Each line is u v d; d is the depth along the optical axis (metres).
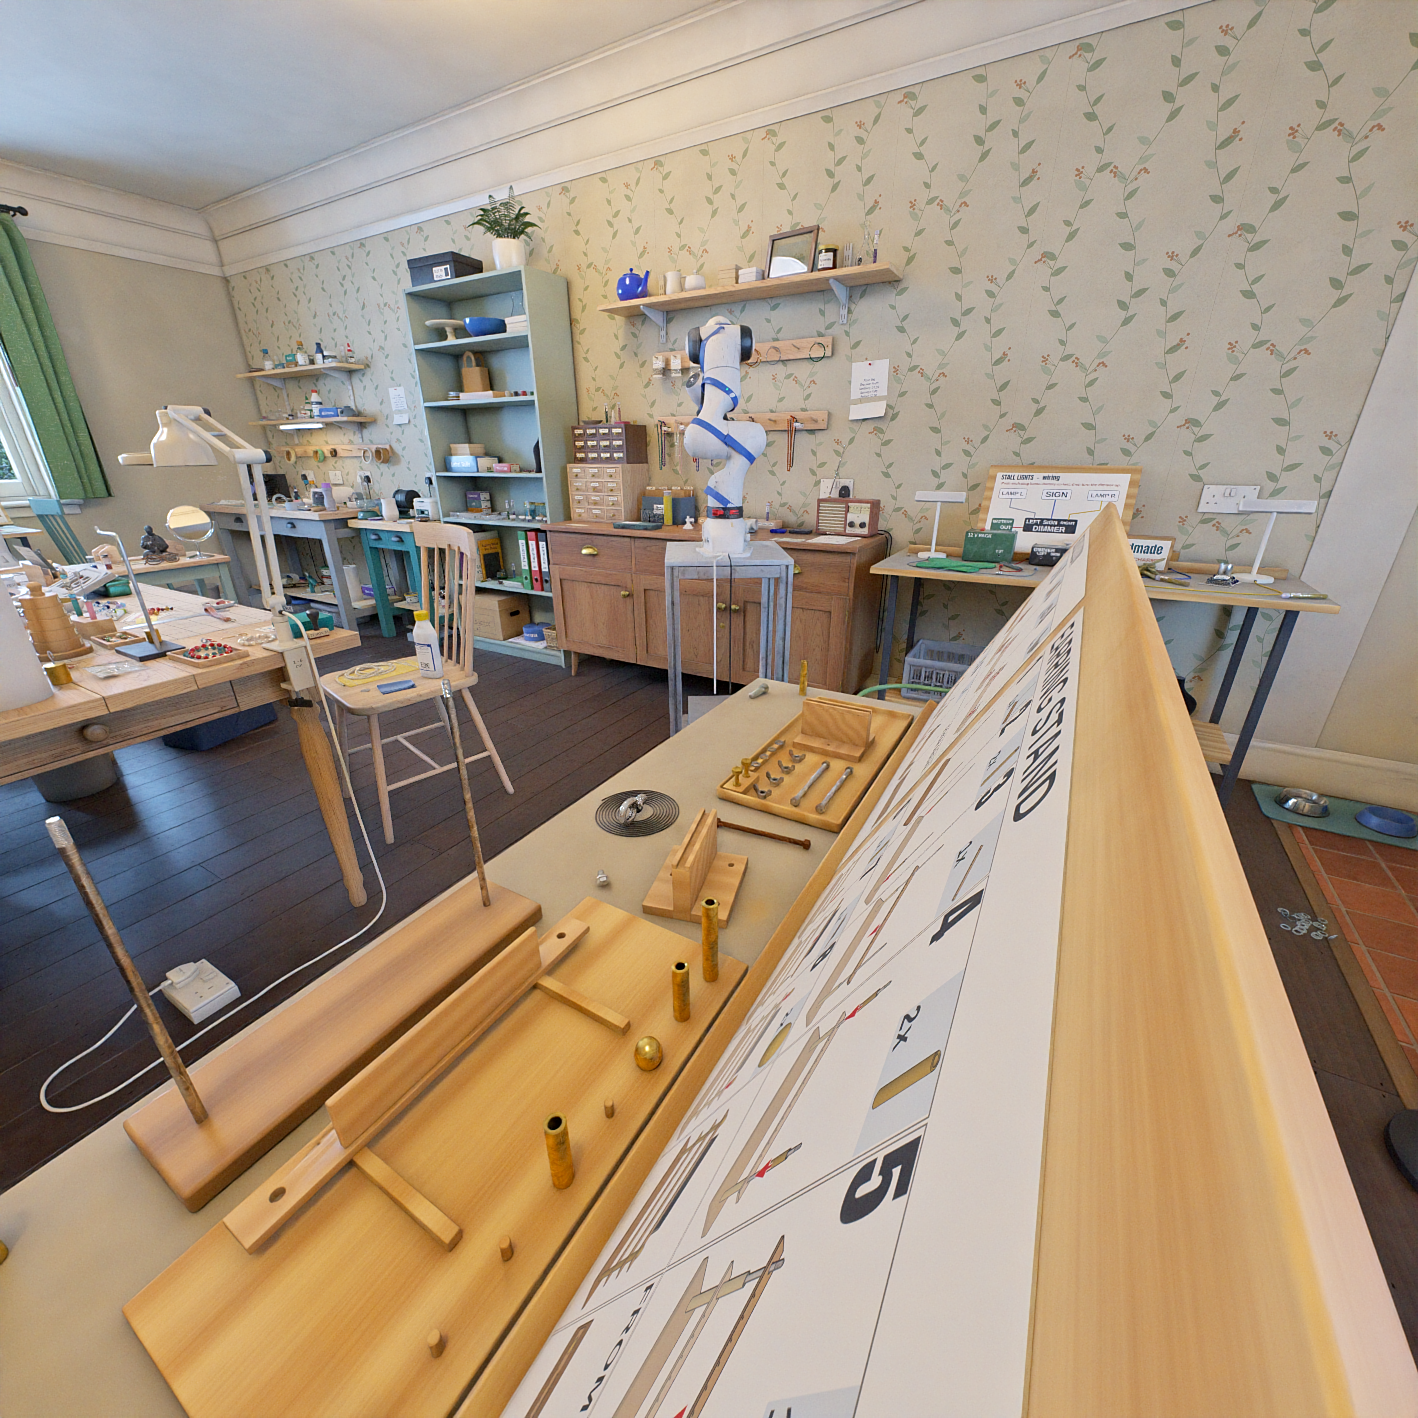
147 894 1.710
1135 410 2.076
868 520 2.449
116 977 1.439
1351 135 1.658
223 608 1.633
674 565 1.837
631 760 2.430
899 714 0.904
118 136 3.069
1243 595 1.656
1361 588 1.942
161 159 3.312
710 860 0.574
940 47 2.013
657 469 3.076
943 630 2.640
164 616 1.557
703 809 0.580
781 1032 0.274
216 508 4.248
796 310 2.503
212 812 2.098
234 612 1.591
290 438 4.538
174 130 3.016
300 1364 0.265
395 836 1.960
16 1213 0.326
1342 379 1.816
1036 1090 0.090
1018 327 2.159
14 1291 0.296
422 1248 0.304
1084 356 2.095
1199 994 0.076
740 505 1.951
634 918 0.517
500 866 0.596
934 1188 0.095
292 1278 0.293
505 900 0.527
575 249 2.897
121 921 1.611
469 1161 0.341
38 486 3.761
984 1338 0.068
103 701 1.052
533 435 3.364
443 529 2.039
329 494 3.726
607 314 2.927
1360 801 2.113
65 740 1.081
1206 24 1.718
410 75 2.590
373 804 2.139
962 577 1.964
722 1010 0.440
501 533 3.741
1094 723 0.187
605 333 2.966
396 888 1.726
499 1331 0.275
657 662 2.945
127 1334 0.281
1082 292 2.042
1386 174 1.651
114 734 1.137
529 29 2.313
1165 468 2.088
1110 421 2.119
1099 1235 0.065
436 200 3.195
